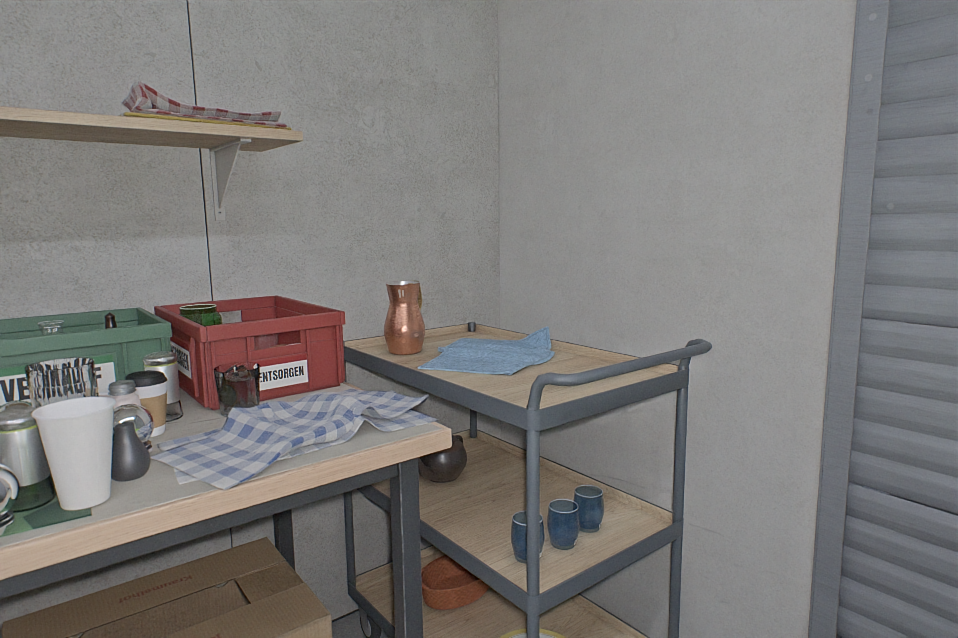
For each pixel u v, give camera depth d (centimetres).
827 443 128.1
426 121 192.9
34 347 109.3
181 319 127.2
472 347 171.3
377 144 183.4
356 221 182.0
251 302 160.4
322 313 132.0
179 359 132.9
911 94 114.6
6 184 131.2
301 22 165.5
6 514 75.0
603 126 175.7
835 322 124.3
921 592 119.4
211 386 119.7
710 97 149.3
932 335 114.3
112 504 81.5
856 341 121.7
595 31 174.5
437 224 199.9
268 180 164.8
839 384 125.0
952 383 112.6
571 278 191.8
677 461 143.1
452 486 170.0
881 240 119.9
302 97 167.9
